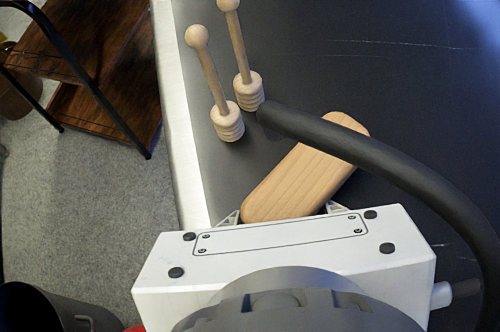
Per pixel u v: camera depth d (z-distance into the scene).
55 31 0.707
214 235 0.170
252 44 0.320
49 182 1.276
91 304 1.002
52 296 0.776
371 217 0.161
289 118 0.058
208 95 0.304
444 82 0.285
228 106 0.267
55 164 1.304
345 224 0.161
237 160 0.278
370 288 0.131
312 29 0.320
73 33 1.004
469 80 0.283
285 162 0.236
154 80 1.337
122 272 1.117
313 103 0.290
